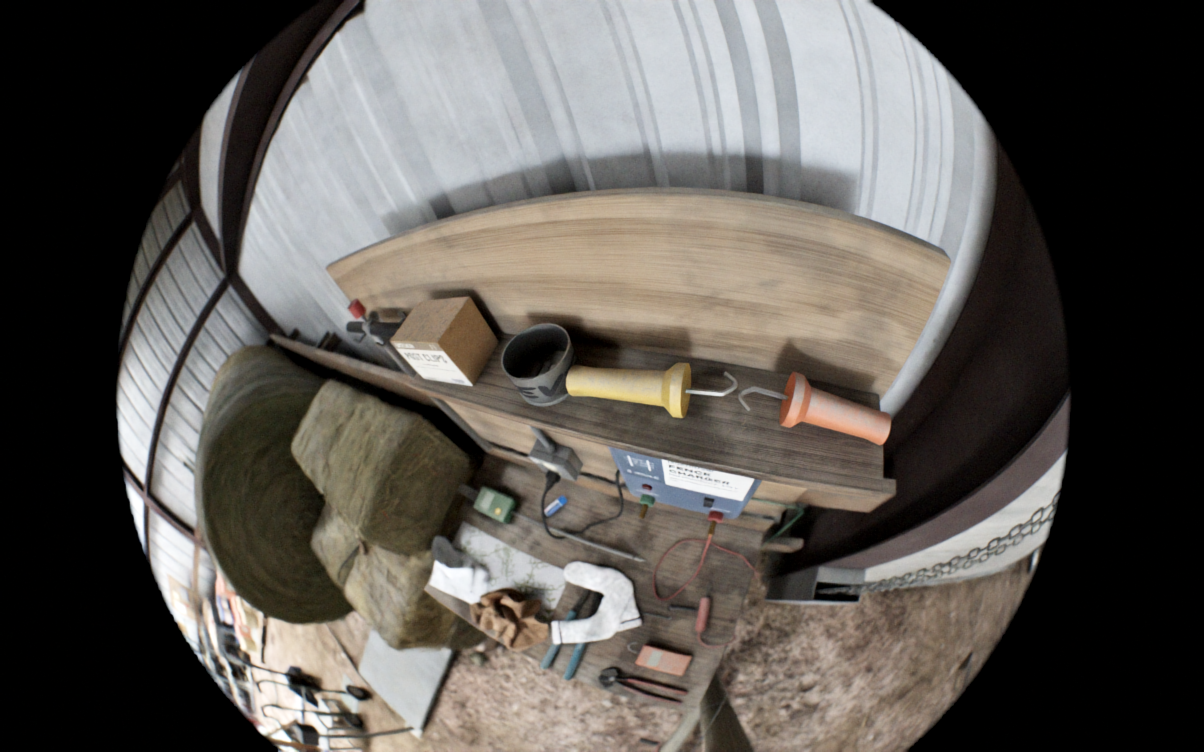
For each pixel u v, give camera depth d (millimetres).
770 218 191
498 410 384
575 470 822
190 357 1385
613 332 377
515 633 773
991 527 244
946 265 118
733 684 1035
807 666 941
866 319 211
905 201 214
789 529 1073
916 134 121
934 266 128
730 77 217
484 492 1061
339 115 339
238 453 818
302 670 1164
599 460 785
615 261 289
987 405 215
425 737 951
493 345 444
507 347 369
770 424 289
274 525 992
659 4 146
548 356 407
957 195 136
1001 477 117
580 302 354
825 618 1081
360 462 873
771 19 112
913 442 506
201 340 1559
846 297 207
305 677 1006
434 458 1016
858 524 716
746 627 1226
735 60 195
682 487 472
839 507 579
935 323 311
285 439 1126
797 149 264
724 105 257
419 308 411
